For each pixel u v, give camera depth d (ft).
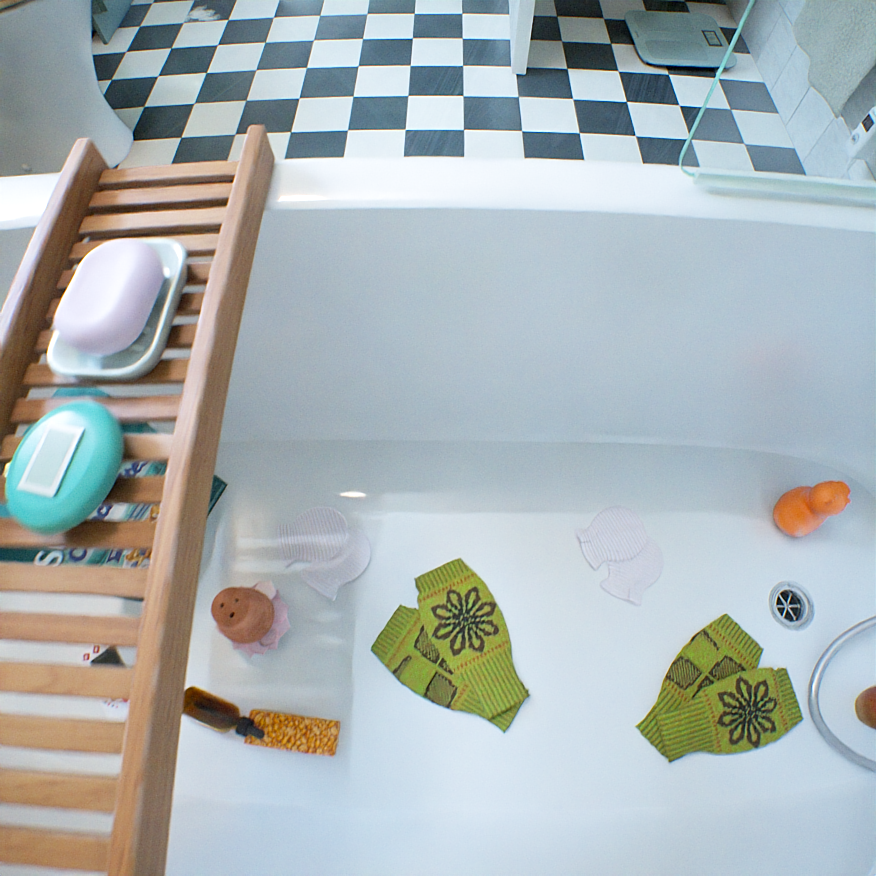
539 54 4.429
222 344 1.034
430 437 2.500
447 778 1.968
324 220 1.326
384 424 2.444
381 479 2.434
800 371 1.935
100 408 0.933
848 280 1.450
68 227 1.177
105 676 0.835
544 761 1.988
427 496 2.402
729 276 1.477
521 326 1.756
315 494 2.408
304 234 1.370
